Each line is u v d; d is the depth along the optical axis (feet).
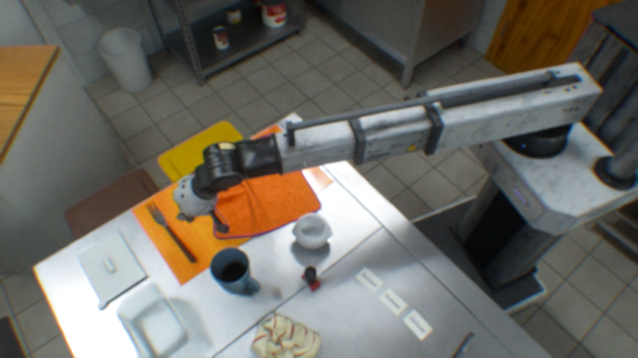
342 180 3.725
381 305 3.115
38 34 7.503
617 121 3.075
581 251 6.546
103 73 8.690
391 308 3.100
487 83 2.811
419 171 7.391
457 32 8.297
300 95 8.407
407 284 3.203
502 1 8.066
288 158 2.574
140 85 8.350
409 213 6.930
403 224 3.485
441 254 3.337
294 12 9.902
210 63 8.446
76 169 5.816
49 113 5.192
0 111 4.710
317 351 2.851
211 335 2.997
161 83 8.606
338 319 3.059
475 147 3.425
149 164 7.482
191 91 8.477
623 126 3.065
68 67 5.582
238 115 8.117
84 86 8.552
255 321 3.052
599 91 2.779
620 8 3.025
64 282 3.210
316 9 9.966
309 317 3.068
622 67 2.898
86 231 4.573
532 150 3.087
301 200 3.593
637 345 5.756
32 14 7.089
